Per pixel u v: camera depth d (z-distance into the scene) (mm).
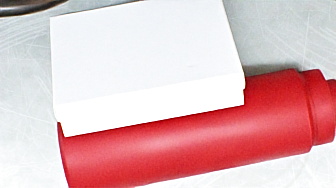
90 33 517
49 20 554
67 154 489
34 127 546
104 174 494
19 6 380
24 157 544
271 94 496
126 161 492
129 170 495
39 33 553
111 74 485
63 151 490
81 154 490
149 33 510
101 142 490
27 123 546
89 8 555
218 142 494
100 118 482
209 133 492
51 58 504
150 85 474
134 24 519
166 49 497
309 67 552
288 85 499
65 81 485
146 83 476
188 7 526
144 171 497
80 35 517
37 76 550
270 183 543
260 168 544
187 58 488
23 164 543
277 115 493
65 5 555
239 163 508
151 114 485
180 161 496
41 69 550
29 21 554
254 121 493
